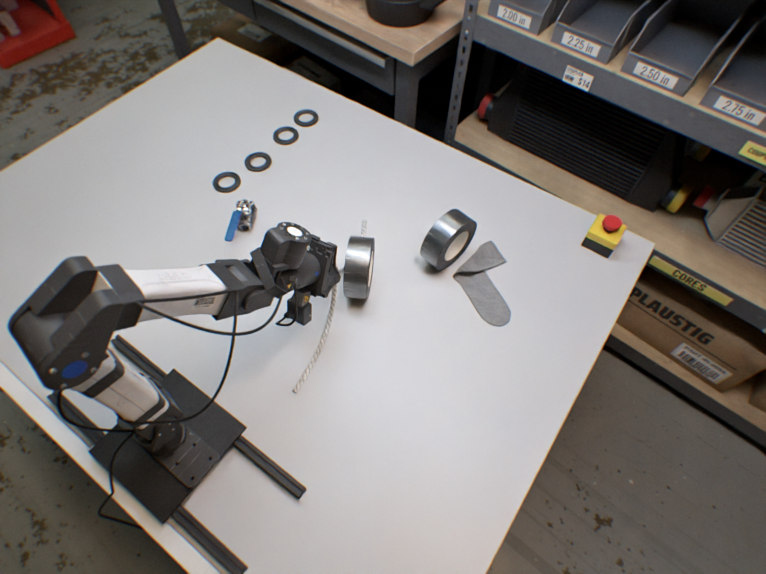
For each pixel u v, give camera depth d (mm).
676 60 1147
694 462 1586
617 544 1455
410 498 840
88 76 2703
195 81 1482
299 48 2267
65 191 1229
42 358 512
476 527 816
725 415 1589
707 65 1103
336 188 1241
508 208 1207
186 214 1190
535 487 1541
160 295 592
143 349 991
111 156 1300
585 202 1455
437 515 826
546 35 1209
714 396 1584
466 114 2147
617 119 1309
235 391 944
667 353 1646
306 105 1422
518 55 1253
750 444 1619
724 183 1502
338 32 1452
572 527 1479
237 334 615
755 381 1604
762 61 1147
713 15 1219
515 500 839
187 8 3100
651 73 1085
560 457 1592
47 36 2794
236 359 980
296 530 812
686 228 1402
